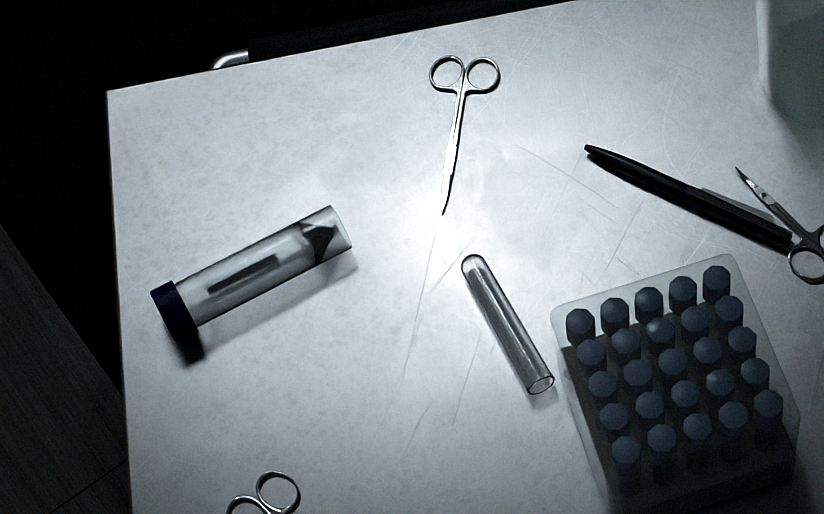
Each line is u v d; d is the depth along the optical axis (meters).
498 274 0.984
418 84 1.058
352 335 0.968
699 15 1.077
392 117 1.045
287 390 0.951
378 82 1.060
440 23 1.151
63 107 1.382
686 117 1.036
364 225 1.006
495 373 0.951
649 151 1.025
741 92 1.044
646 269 0.982
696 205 0.995
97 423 1.816
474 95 1.051
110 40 1.346
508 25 1.079
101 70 1.369
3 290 1.908
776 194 1.005
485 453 0.926
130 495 0.922
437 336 0.965
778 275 0.976
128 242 1.006
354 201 1.015
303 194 1.019
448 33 1.077
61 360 1.858
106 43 1.347
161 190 1.024
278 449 0.932
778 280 0.975
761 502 0.905
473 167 1.024
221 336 0.971
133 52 1.370
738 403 0.845
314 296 0.982
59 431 1.813
